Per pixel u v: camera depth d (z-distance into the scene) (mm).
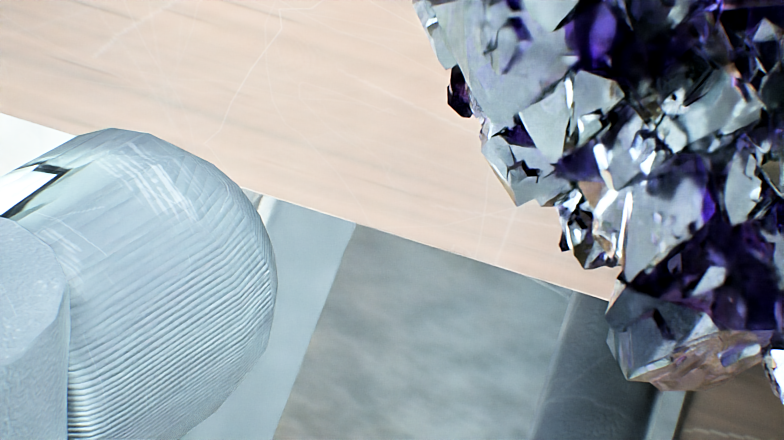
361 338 1629
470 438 1715
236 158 325
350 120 306
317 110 306
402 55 288
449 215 319
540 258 321
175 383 159
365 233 1491
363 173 317
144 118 324
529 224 314
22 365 142
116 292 154
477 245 324
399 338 1608
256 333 166
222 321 162
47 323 144
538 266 323
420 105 296
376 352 1641
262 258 167
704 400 391
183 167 166
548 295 1479
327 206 328
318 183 324
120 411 154
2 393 141
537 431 390
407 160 310
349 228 1396
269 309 168
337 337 1641
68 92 325
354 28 286
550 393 391
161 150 167
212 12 294
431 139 303
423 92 293
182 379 159
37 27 312
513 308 1511
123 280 155
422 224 324
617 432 385
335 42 290
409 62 288
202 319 160
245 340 165
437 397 1672
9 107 335
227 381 165
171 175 164
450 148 303
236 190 169
